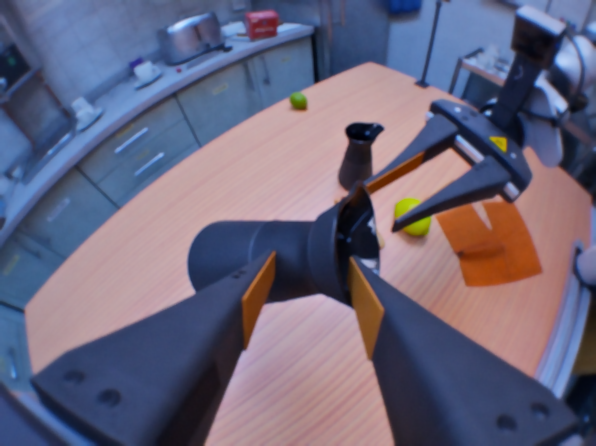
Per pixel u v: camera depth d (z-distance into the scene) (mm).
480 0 660
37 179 590
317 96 825
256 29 824
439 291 415
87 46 695
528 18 79
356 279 119
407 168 199
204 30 803
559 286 353
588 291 296
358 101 784
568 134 688
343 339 397
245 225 187
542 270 384
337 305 432
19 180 652
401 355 54
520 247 426
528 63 112
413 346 51
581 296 302
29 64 443
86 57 729
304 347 397
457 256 447
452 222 489
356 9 924
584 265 307
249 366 386
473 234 465
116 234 586
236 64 892
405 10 1015
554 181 512
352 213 173
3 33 266
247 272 101
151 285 491
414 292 423
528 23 82
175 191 640
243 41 919
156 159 889
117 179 834
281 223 170
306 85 1260
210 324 57
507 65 783
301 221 165
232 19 1134
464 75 1081
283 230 160
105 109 765
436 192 170
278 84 1127
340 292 119
